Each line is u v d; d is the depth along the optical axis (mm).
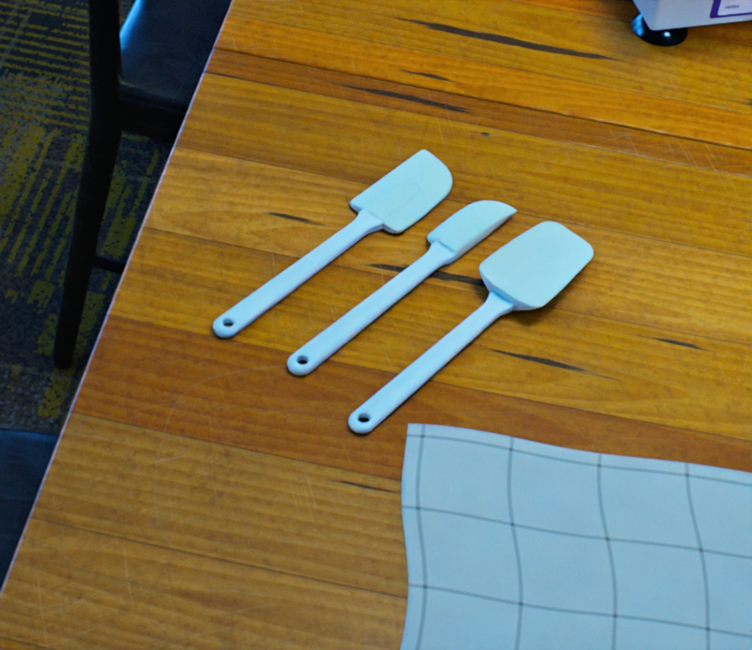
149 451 1258
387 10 1651
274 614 1173
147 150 2545
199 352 1330
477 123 1554
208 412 1290
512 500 1266
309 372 1327
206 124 1511
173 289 1372
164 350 1327
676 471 1302
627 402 1346
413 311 1387
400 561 1217
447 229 1439
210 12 2052
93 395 1287
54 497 1218
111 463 1246
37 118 2564
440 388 1335
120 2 2775
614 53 1646
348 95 1560
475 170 1511
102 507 1217
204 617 1164
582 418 1330
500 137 1544
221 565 1196
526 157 1530
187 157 1479
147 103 1957
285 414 1298
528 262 1422
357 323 1360
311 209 1454
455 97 1575
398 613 1186
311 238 1430
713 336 1406
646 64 1640
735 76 1644
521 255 1426
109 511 1216
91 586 1170
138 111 1968
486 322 1376
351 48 1606
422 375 1331
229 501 1236
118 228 2428
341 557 1214
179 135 1497
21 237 2392
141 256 1393
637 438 1322
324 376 1329
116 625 1150
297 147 1504
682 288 1440
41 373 2229
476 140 1538
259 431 1284
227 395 1304
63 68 2648
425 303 1395
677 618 1209
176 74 1970
